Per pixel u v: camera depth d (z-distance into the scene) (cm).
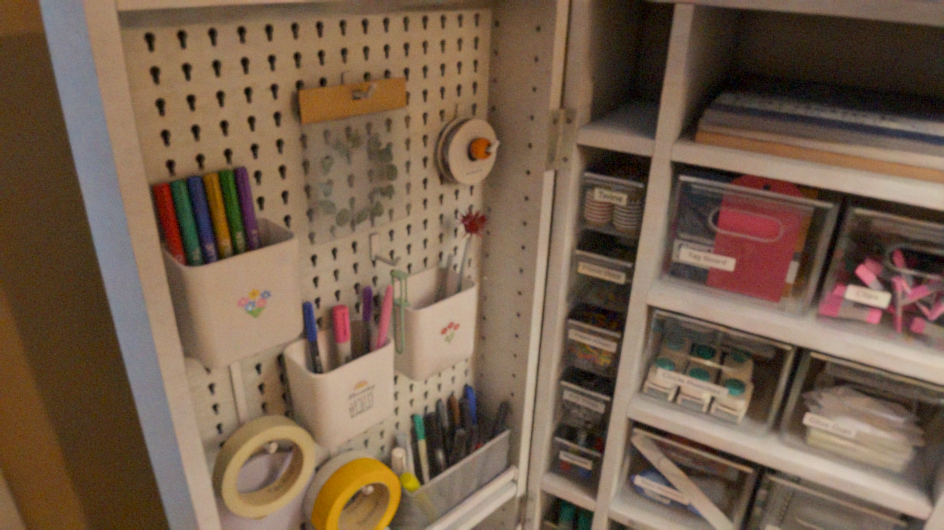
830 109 66.4
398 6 61.0
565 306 81.8
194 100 50.6
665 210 70.1
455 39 67.5
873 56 81.3
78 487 88.6
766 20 86.3
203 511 52.8
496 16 69.4
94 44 35.9
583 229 80.6
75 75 40.3
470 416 88.7
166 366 46.1
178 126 50.1
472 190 77.6
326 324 68.1
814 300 70.9
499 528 98.5
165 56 47.6
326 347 68.6
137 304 45.2
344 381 62.7
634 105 81.4
